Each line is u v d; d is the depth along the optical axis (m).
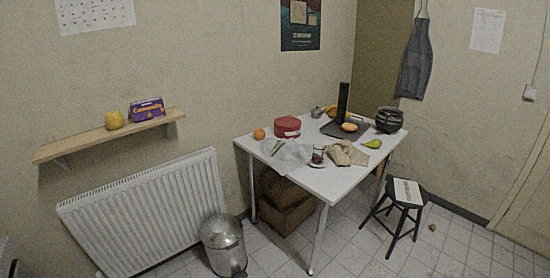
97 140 0.649
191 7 0.838
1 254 0.296
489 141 1.133
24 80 0.515
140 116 0.775
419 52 1.350
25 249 0.629
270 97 1.346
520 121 0.927
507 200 1.071
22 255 0.620
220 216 1.153
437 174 1.523
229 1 0.939
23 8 0.430
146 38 0.770
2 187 0.530
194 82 0.985
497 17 0.862
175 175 0.974
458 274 0.984
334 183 0.847
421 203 1.057
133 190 0.857
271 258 1.284
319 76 1.603
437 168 1.512
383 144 1.136
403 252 1.222
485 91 1.078
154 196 0.931
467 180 1.322
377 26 1.560
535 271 0.777
